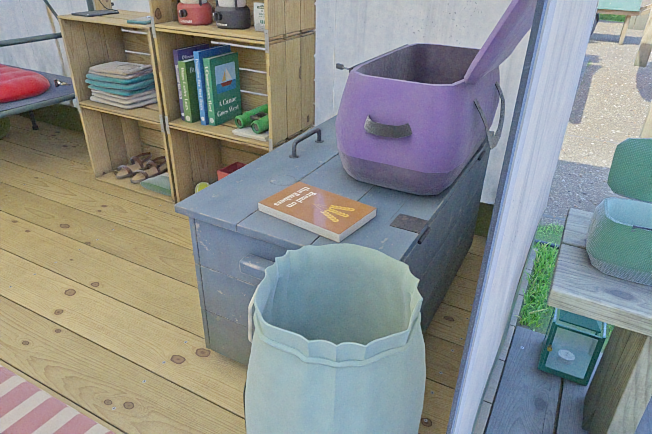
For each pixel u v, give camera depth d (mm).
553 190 2105
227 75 1676
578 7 540
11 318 1299
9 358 1176
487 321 543
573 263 785
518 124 306
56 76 2286
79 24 1820
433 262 1111
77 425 1013
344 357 556
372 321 793
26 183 2012
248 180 1102
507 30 837
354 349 548
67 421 1020
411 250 900
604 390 915
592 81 3902
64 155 2280
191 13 1530
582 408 1089
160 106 1698
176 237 1674
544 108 513
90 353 1197
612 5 5310
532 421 1055
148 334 1259
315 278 749
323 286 763
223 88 1675
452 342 1264
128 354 1197
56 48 2379
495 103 1202
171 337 1252
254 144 1577
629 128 2877
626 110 3205
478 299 370
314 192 1016
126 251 1592
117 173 2064
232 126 1703
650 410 1089
